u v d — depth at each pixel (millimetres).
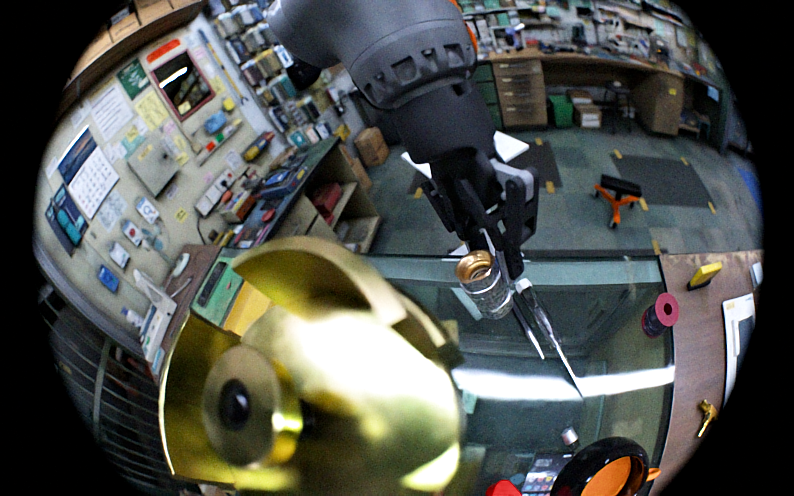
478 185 178
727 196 622
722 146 693
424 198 1935
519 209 151
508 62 1574
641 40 960
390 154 2590
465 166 179
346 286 113
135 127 638
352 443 79
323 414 92
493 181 167
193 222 1051
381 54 132
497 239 190
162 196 865
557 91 2055
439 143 162
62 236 281
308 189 1835
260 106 1391
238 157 1296
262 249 111
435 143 163
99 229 517
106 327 475
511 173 152
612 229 1154
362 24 121
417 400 85
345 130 2128
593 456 112
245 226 1113
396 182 2208
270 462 51
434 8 114
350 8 114
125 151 614
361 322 118
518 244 170
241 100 1210
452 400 81
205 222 1122
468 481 52
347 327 119
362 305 124
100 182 495
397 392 90
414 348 82
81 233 407
